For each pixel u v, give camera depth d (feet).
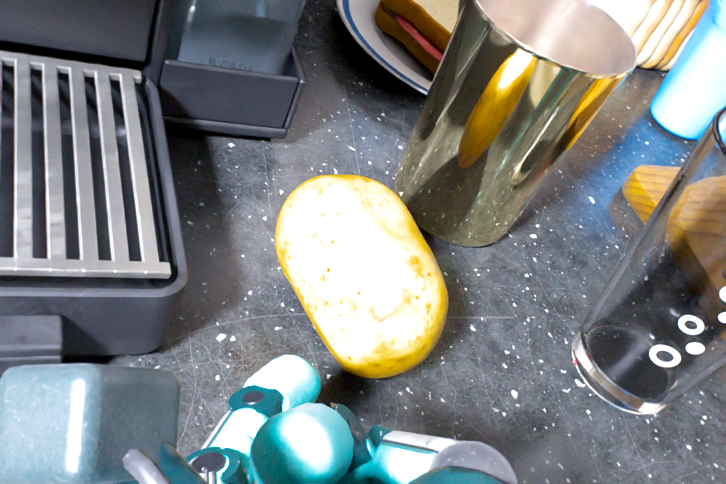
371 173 1.566
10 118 1.273
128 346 1.048
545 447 1.237
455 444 0.567
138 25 1.229
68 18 1.193
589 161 1.889
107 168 1.091
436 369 1.270
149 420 0.428
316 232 1.104
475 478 0.523
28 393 0.396
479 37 1.236
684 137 2.117
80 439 0.383
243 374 1.136
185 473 0.443
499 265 1.506
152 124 1.237
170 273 1.006
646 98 2.233
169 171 1.148
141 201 1.070
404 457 0.624
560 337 1.425
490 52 1.226
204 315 1.185
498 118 1.273
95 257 0.979
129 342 1.043
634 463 1.279
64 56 1.285
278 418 0.616
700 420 1.402
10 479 0.392
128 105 1.196
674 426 1.369
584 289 1.545
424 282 1.066
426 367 1.265
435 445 0.588
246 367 1.146
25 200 1.003
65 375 0.392
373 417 1.163
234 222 1.341
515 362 1.342
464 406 1.237
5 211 1.154
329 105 1.678
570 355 1.401
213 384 1.108
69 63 1.216
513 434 1.233
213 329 1.173
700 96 2.027
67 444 0.383
